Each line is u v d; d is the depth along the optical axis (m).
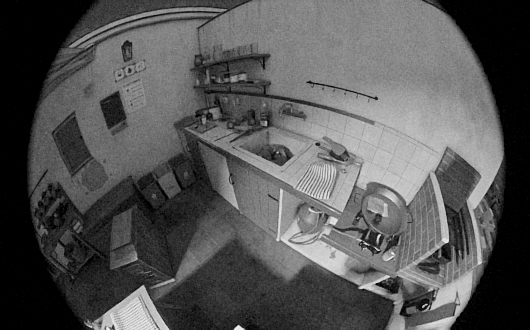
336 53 0.770
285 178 0.922
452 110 0.342
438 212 0.409
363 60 0.676
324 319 0.798
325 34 0.721
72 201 0.717
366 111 0.868
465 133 0.297
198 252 1.367
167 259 1.208
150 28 0.869
